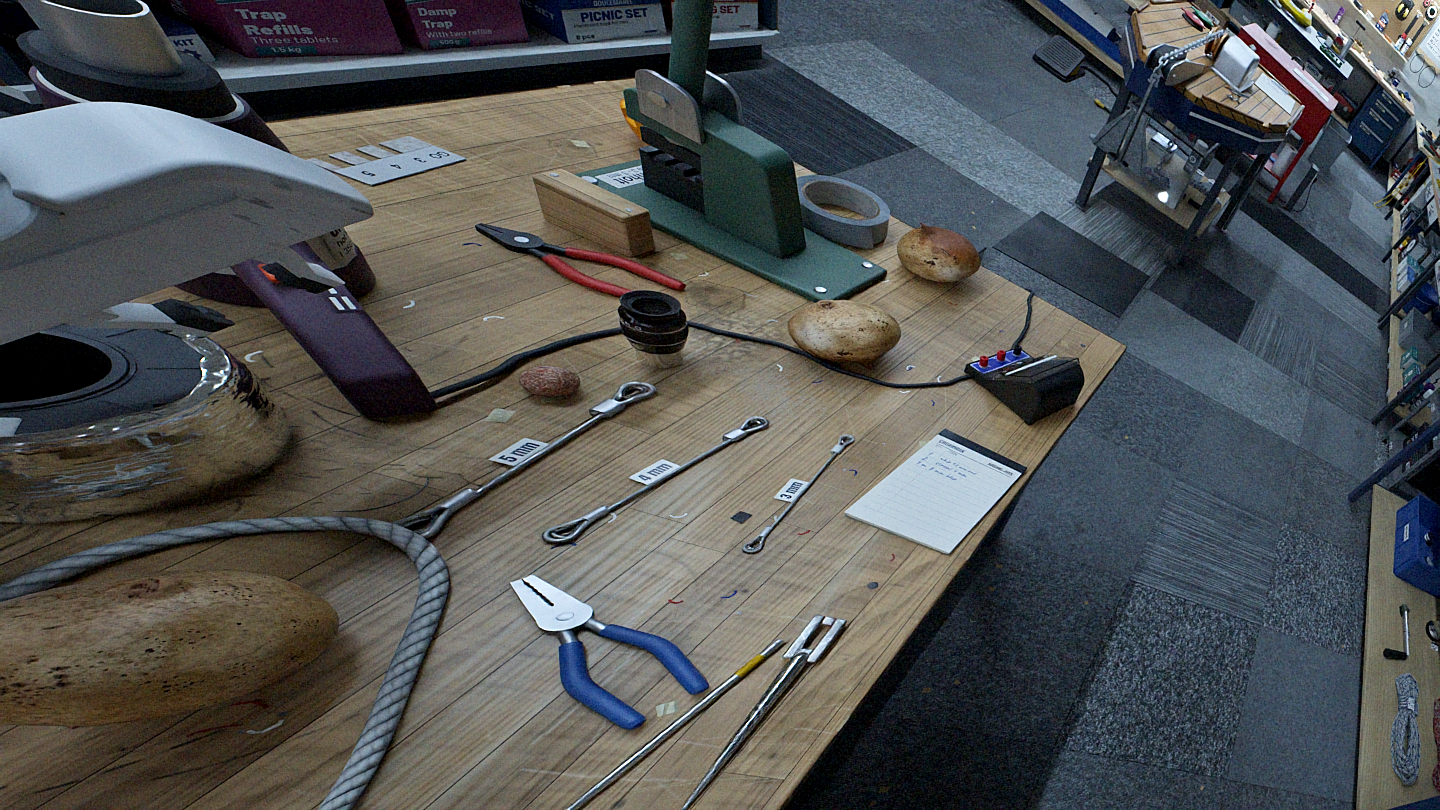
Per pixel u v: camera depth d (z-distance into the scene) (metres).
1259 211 3.918
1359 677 2.061
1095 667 1.471
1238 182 3.966
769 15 1.796
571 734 0.436
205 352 0.377
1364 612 2.279
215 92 0.379
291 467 0.422
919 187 2.006
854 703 0.552
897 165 1.997
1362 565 2.443
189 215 0.316
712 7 0.567
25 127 0.282
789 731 0.513
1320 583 2.207
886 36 2.356
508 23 1.273
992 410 0.832
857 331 0.688
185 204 0.314
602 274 0.615
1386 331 4.214
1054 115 2.871
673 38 0.575
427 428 0.475
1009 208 2.254
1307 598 2.114
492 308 0.543
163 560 0.371
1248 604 1.916
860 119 2.005
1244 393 2.589
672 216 0.683
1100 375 1.012
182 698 0.326
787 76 1.901
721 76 1.735
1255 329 2.978
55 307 0.306
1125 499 1.830
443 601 0.428
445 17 1.181
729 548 0.557
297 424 0.434
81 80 0.345
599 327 0.587
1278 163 3.961
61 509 0.350
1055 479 1.704
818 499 0.628
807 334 0.666
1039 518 1.601
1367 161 6.957
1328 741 1.815
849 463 0.668
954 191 2.108
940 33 2.622
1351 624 2.191
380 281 0.505
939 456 0.734
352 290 0.483
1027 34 3.168
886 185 1.914
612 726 0.451
